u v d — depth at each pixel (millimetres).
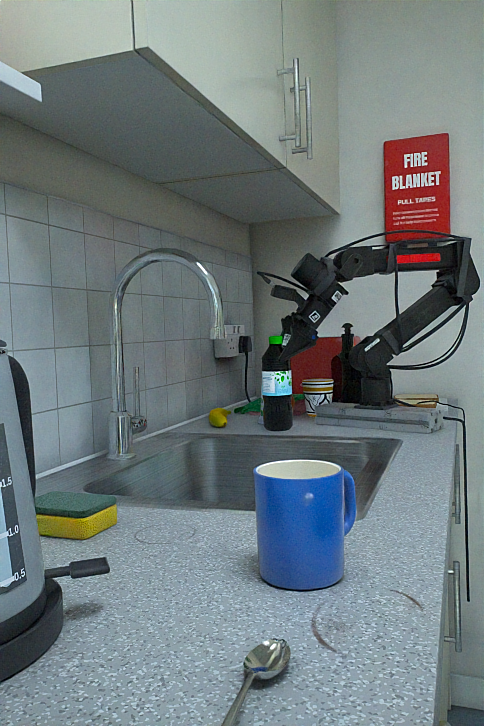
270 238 1979
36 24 775
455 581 1160
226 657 423
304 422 1445
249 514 742
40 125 984
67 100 883
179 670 409
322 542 521
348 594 514
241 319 1886
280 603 502
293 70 1226
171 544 649
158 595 525
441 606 489
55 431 1022
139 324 1292
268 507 528
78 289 1090
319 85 1609
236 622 472
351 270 1299
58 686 396
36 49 777
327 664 410
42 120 962
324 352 1724
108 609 502
